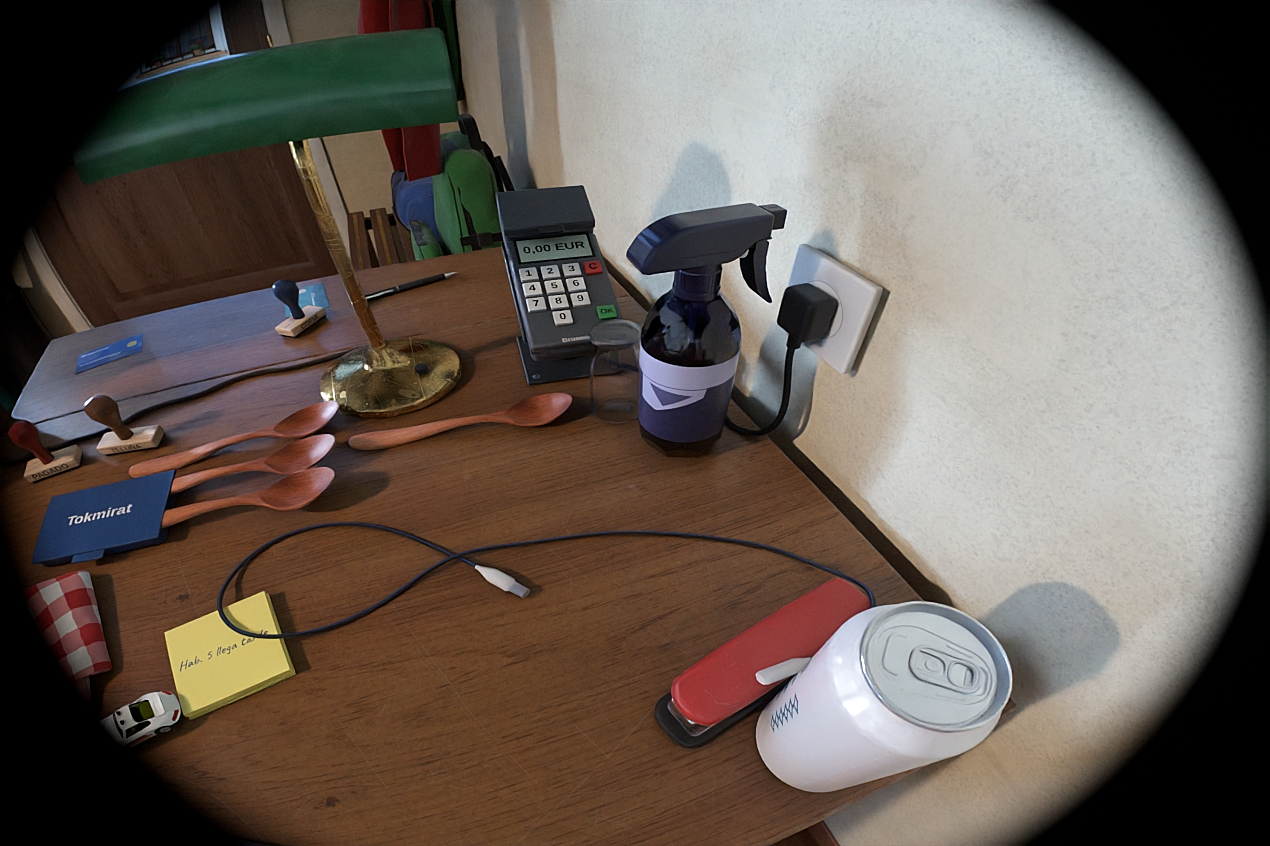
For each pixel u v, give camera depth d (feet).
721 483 1.481
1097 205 0.704
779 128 1.262
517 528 1.362
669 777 0.926
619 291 2.320
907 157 0.976
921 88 0.886
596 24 1.904
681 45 1.482
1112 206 0.684
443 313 2.176
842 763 0.665
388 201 5.978
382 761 0.932
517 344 2.003
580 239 1.709
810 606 1.031
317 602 1.190
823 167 1.184
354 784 0.895
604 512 1.403
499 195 1.691
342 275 1.494
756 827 0.855
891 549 1.420
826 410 1.491
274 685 1.034
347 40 0.944
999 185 0.834
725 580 1.251
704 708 0.863
